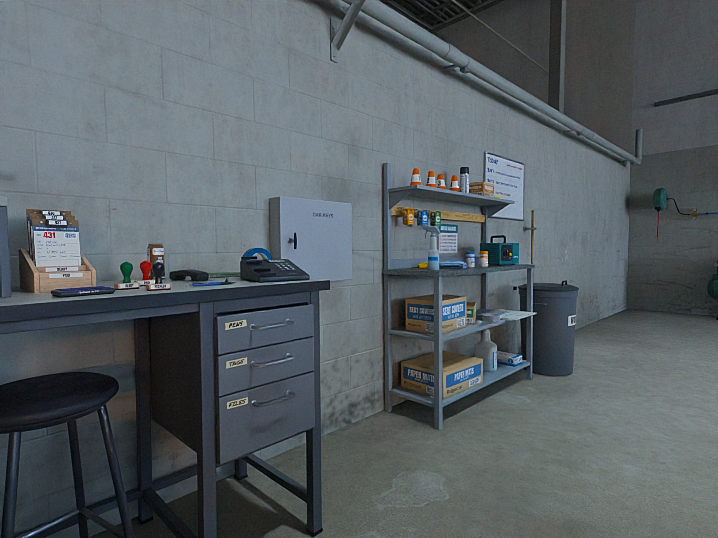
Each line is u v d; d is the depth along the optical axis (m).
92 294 1.051
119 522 1.604
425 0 8.539
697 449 2.159
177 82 1.711
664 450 2.145
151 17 1.639
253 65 1.955
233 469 1.933
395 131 2.689
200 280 1.473
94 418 1.534
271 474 1.702
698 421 2.499
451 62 2.836
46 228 1.203
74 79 1.468
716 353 4.066
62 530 1.478
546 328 3.335
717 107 6.146
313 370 1.468
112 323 1.566
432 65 2.955
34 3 1.390
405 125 2.759
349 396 2.452
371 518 1.610
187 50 1.738
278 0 2.045
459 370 2.567
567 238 4.957
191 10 1.747
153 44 1.646
